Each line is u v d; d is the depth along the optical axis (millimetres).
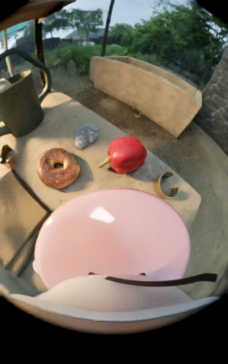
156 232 94
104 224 95
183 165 1278
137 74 1203
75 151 265
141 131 1453
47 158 215
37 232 147
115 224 96
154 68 1578
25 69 3102
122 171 217
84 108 353
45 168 202
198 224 894
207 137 1732
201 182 1189
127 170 217
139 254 81
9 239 114
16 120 210
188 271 567
